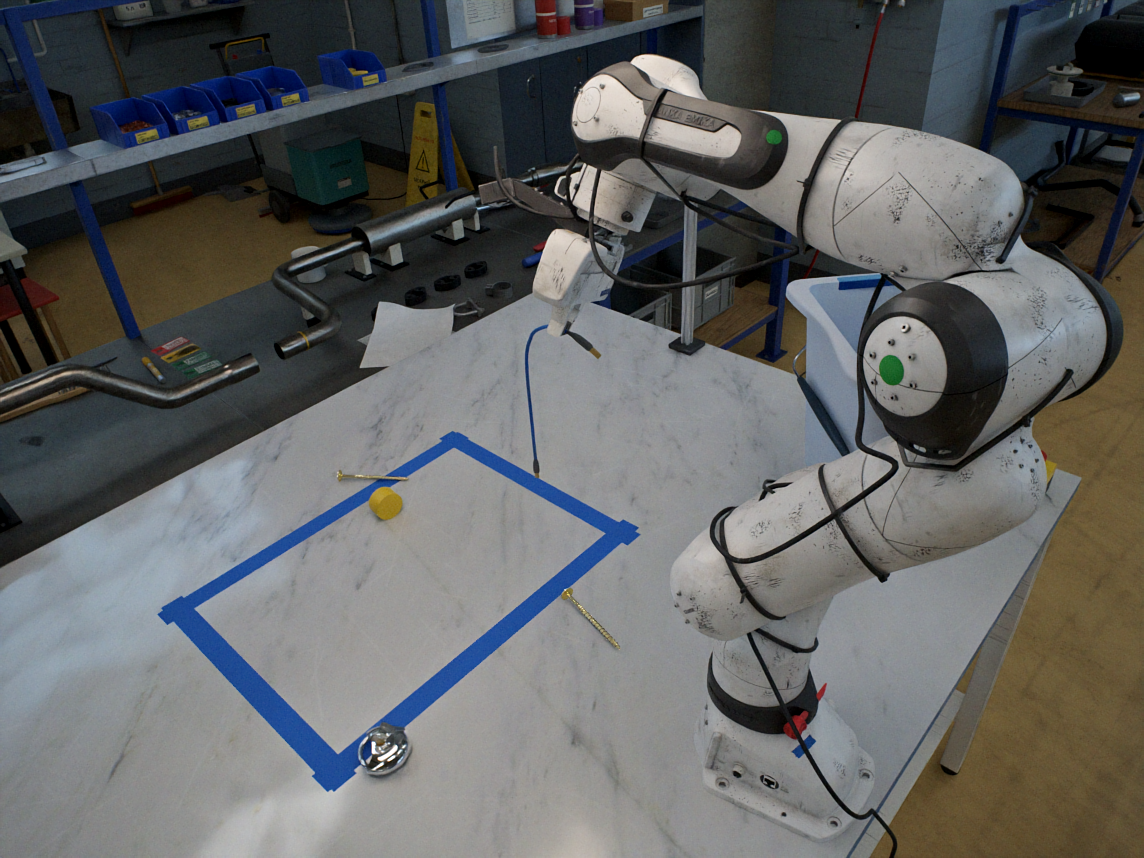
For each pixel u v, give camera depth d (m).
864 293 1.363
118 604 1.301
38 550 1.414
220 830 0.986
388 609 1.268
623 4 2.864
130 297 4.333
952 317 0.525
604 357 1.857
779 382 1.739
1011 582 1.252
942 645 1.162
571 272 0.877
